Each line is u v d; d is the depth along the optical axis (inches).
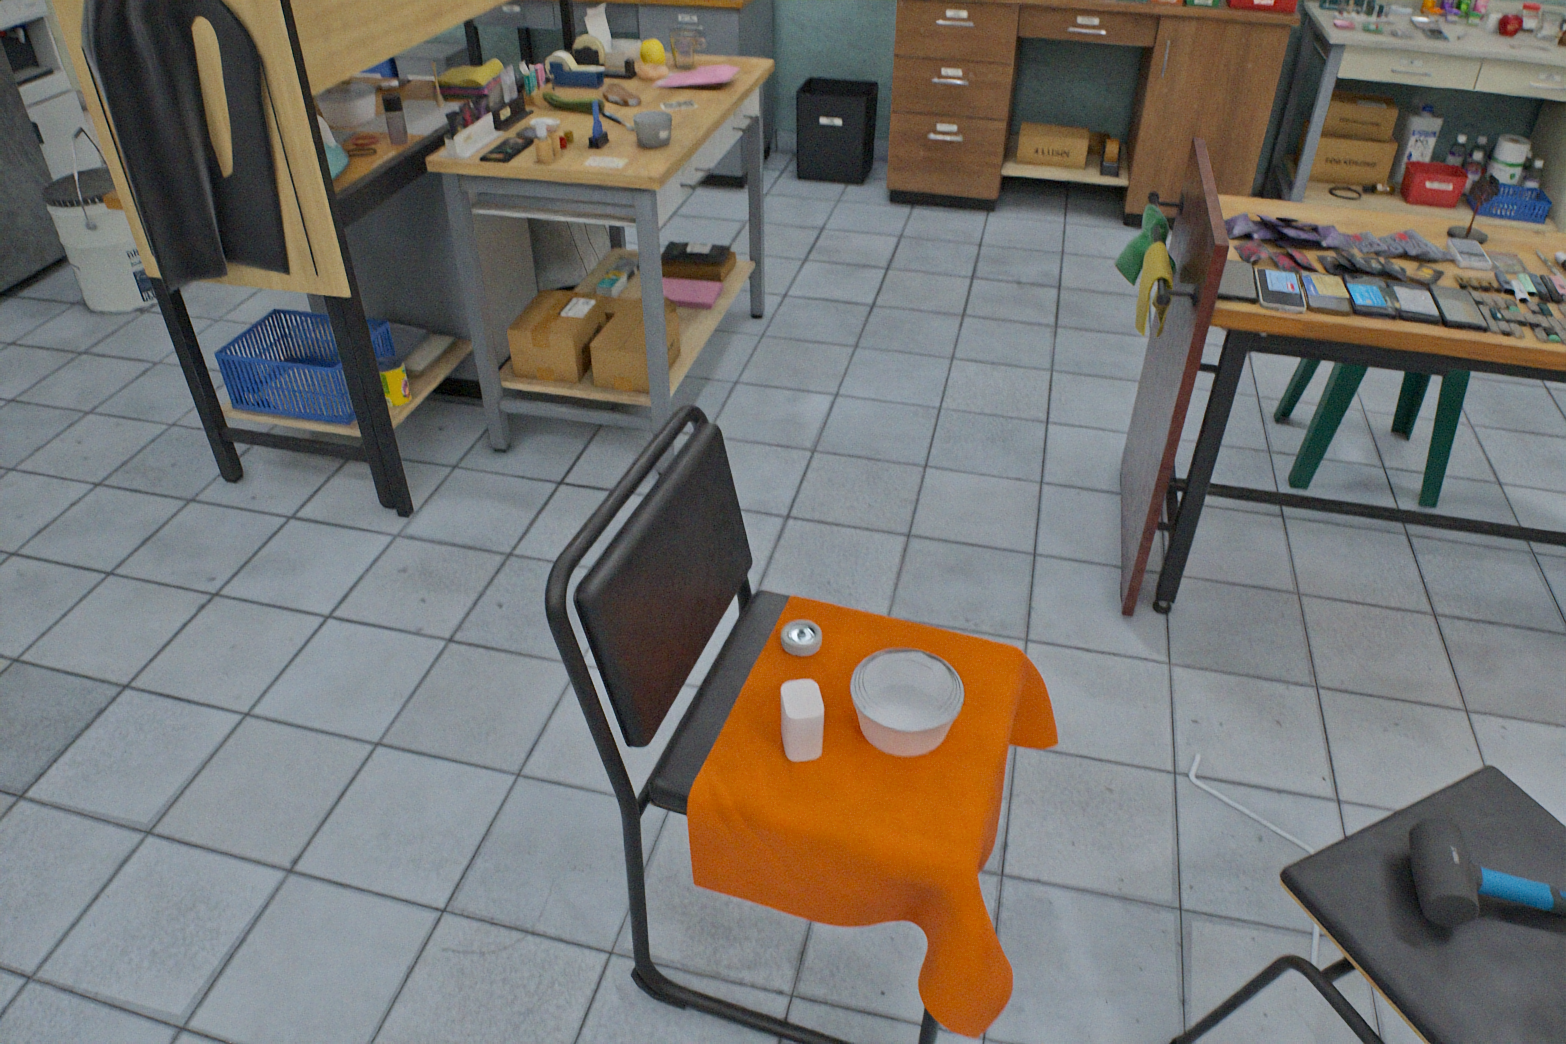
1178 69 145.40
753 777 54.54
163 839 73.85
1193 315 76.51
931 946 53.20
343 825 75.07
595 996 65.11
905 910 54.84
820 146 172.88
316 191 83.47
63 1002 63.96
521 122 101.24
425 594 94.81
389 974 66.08
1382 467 110.70
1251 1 139.21
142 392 123.14
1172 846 73.70
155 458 112.10
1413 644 89.51
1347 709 83.70
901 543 100.58
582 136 97.68
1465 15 146.81
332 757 79.99
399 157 93.60
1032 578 96.57
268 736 81.57
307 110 80.05
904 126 159.48
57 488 107.78
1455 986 46.17
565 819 75.68
